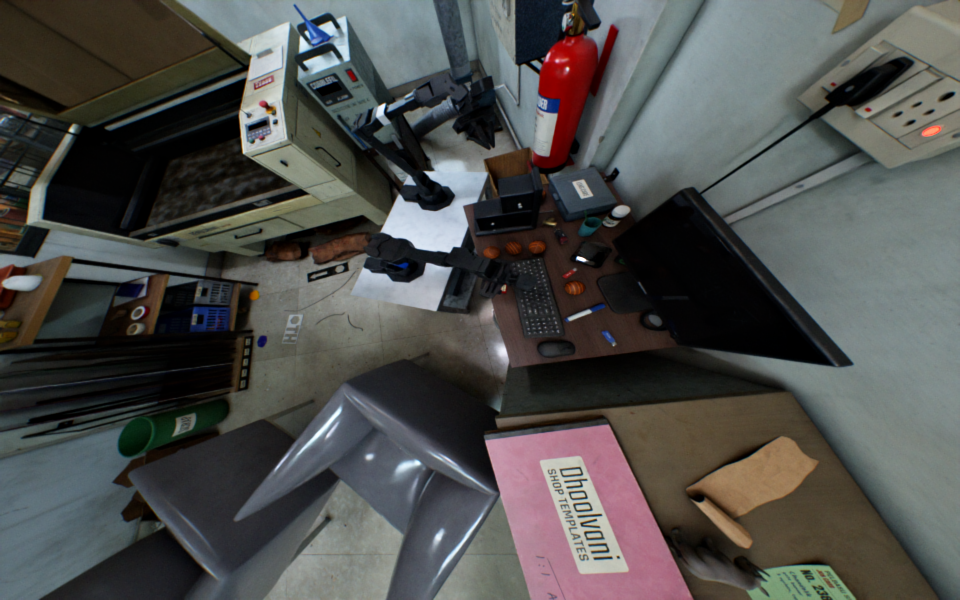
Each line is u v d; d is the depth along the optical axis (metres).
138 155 1.438
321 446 0.703
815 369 0.374
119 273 1.504
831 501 0.355
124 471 1.303
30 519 1.106
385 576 1.100
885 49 0.211
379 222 1.736
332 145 1.148
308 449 0.692
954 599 0.307
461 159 1.891
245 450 0.975
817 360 0.256
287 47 1.049
